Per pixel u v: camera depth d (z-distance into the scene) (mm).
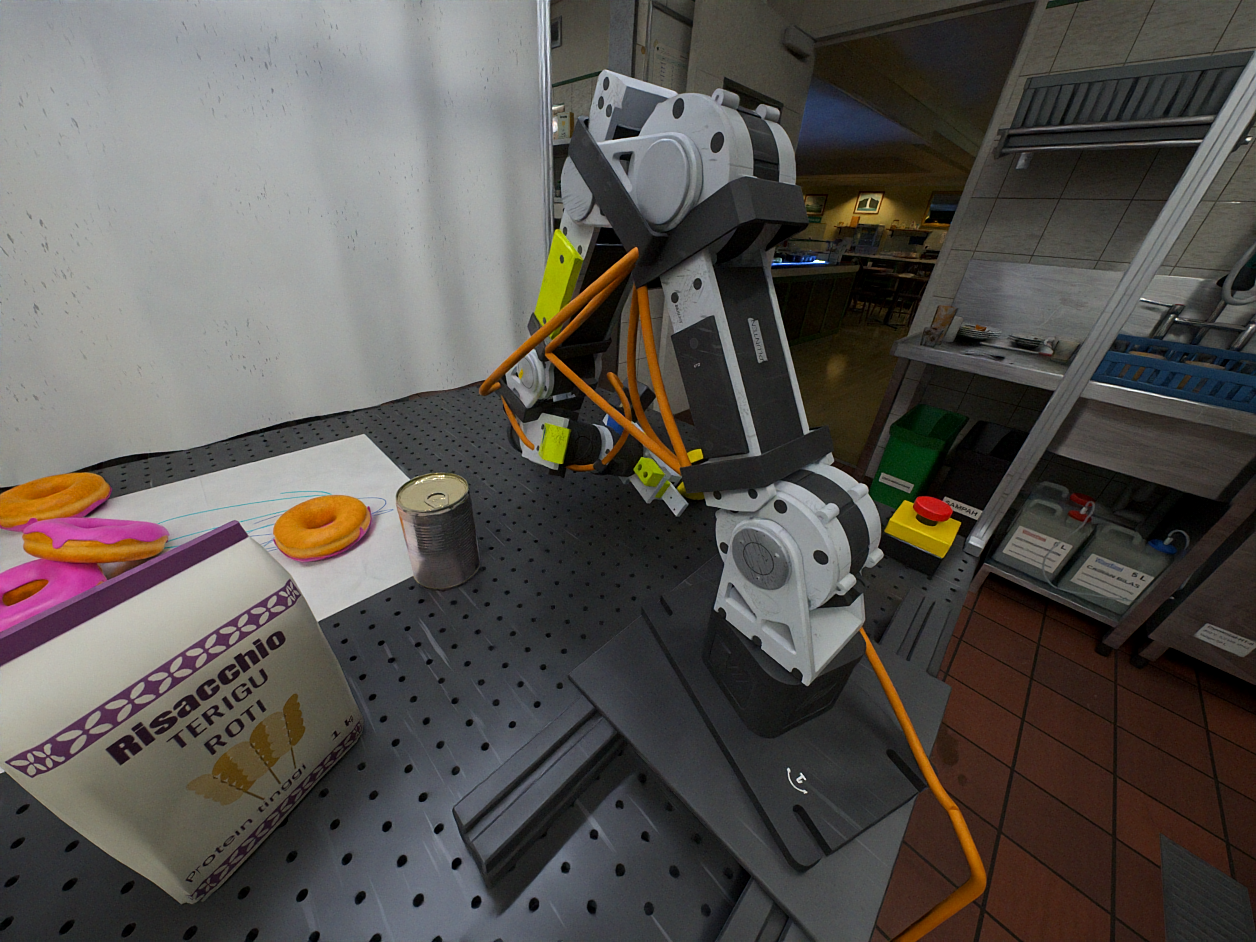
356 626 426
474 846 252
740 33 1705
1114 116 1183
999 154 1364
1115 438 1341
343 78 682
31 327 564
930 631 408
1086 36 1472
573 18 2545
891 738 303
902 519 545
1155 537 1693
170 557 226
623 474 511
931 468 1756
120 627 203
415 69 733
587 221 300
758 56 1820
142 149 567
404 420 846
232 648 231
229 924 245
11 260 533
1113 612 1457
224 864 255
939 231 8272
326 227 730
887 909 886
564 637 428
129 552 445
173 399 672
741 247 262
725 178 218
